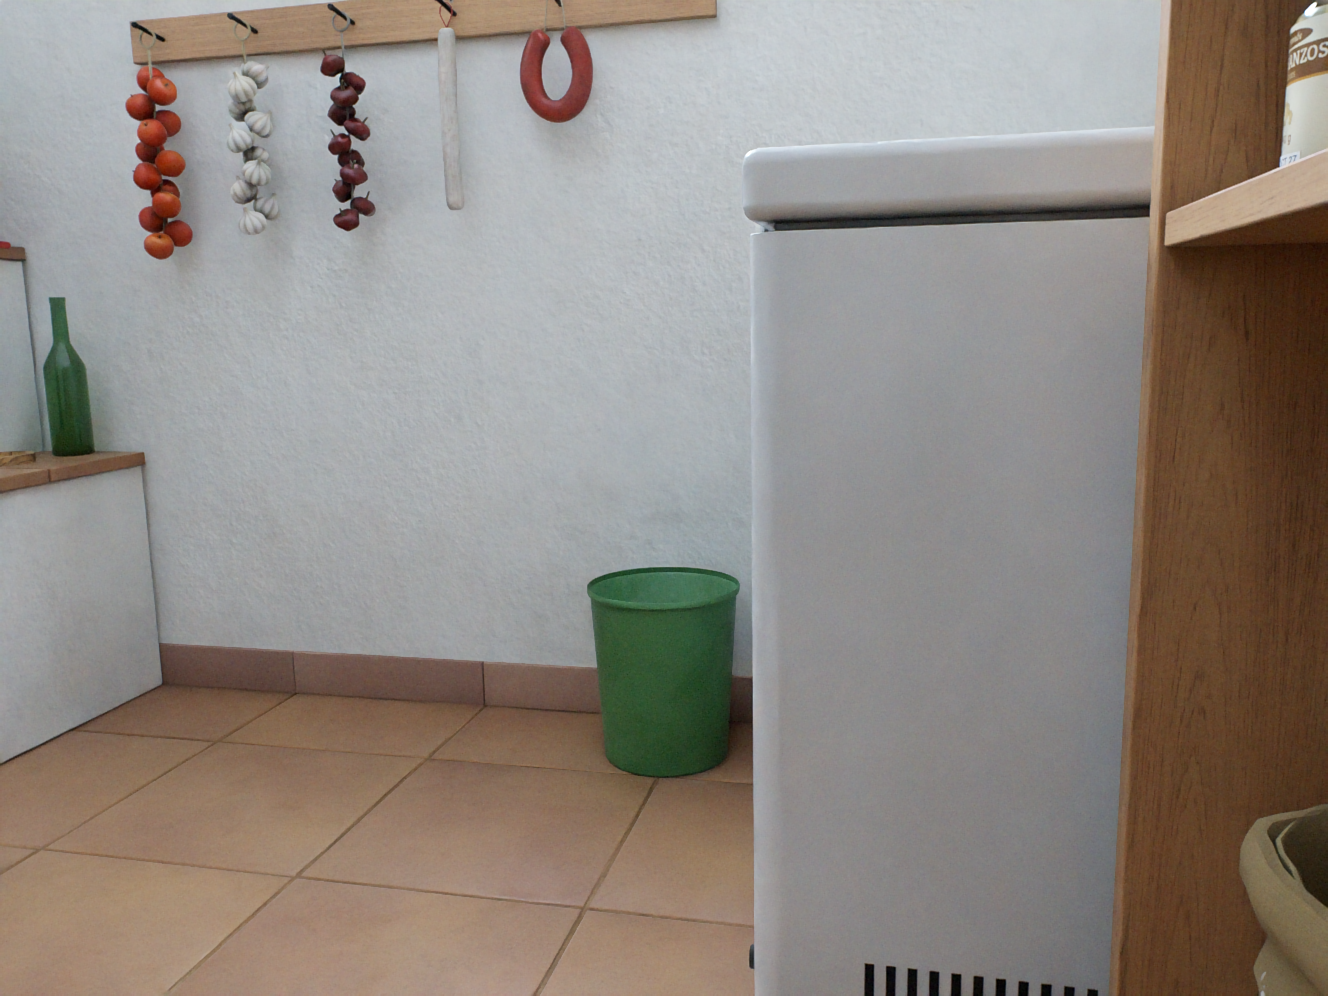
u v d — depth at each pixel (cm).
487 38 186.3
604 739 180.4
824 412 86.4
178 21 196.8
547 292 191.3
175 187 199.6
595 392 192.3
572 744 186.9
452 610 205.7
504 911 134.4
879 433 85.7
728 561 191.8
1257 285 68.9
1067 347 81.5
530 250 190.7
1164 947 77.2
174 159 195.1
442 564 204.6
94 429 217.2
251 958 125.5
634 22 179.0
